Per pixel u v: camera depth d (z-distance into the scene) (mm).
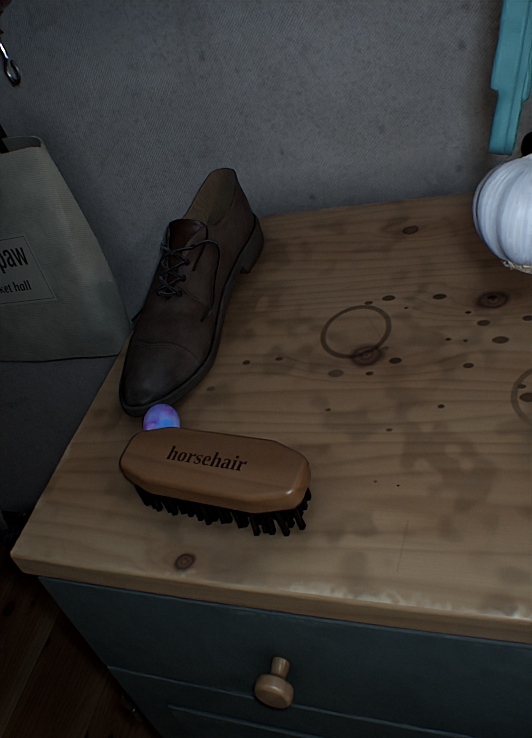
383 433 573
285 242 824
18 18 836
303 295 740
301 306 728
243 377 679
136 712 780
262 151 851
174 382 673
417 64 726
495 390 566
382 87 754
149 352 682
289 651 563
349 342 665
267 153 851
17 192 891
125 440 670
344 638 519
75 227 922
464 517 495
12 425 1444
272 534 537
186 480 544
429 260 713
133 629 635
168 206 951
